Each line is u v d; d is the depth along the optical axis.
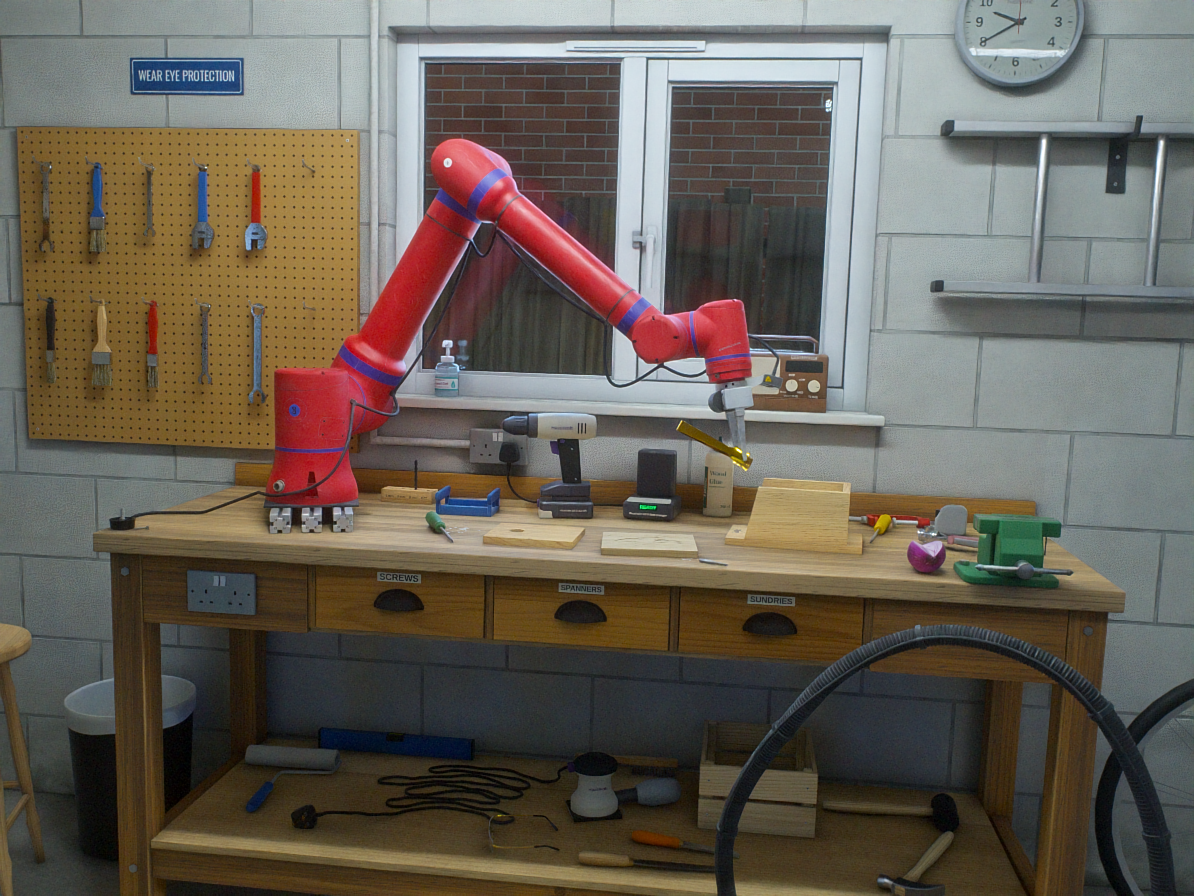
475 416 2.737
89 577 2.925
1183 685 2.299
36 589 2.949
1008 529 1.938
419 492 2.628
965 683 2.667
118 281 2.788
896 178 2.540
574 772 2.723
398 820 2.439
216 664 2.911
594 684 2.786
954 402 2.587
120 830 2.315
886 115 2.528
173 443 2.824
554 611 2.136
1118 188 2.479
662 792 2.512
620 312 2.234
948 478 2.611
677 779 2.700
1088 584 2.012
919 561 2.042
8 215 2.825
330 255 2.710
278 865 2.290
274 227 2.719
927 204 2.539
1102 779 2.339
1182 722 2.613
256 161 2.703
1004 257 2.532
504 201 2.258
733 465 2.574
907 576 2.032
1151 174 2.470
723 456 2.558
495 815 2.421
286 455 2.337
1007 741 2.575
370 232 2.692
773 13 2.528
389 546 2.154
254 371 2.740
